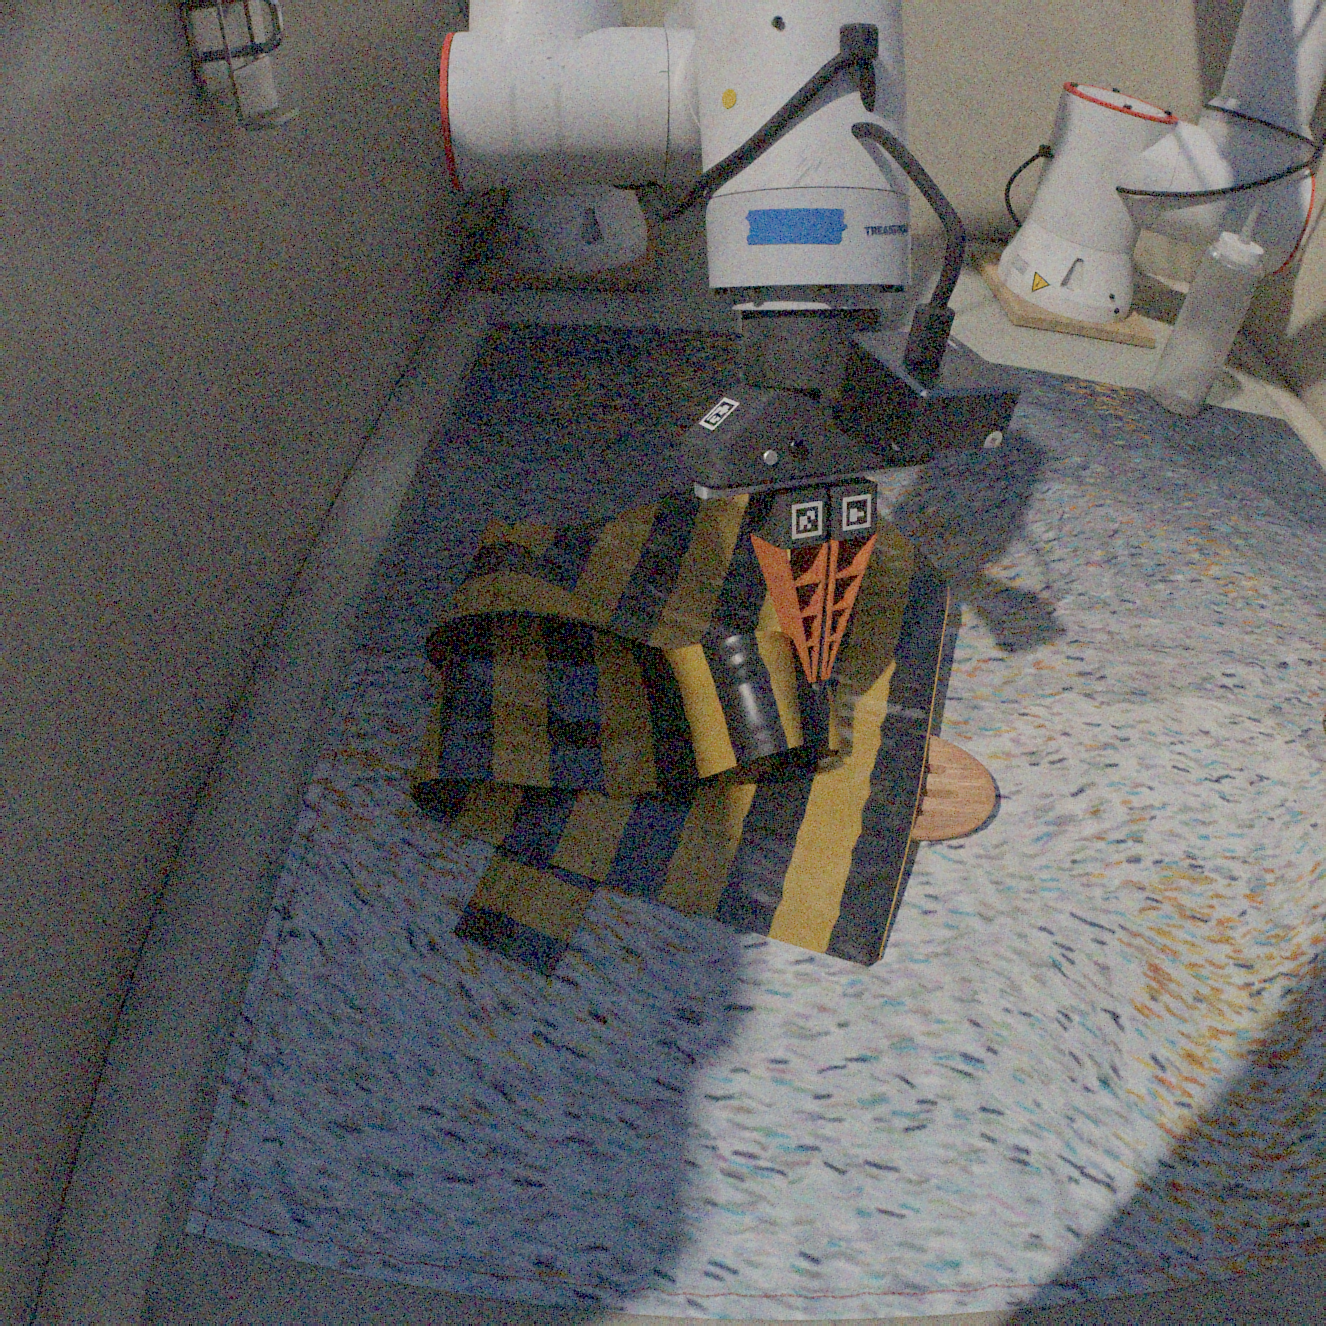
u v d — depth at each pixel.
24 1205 0.231
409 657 0.440
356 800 0.383
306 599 0.470
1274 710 0.429
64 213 0.236
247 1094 0.290
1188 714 0.426
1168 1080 0.296
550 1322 0.245
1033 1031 0.315
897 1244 0.262
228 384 0.377
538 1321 0.245
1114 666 0.445
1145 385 0.674
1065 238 0.684
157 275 0.301
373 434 0.578
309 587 0.477
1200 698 0.434
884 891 0.346
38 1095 0.250
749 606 0.452
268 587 0.448
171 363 0.325
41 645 0.261
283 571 0.465
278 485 0.447
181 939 0.334
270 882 0.354
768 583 0.355
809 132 0.240
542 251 0.712
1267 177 0.552
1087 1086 0.298
